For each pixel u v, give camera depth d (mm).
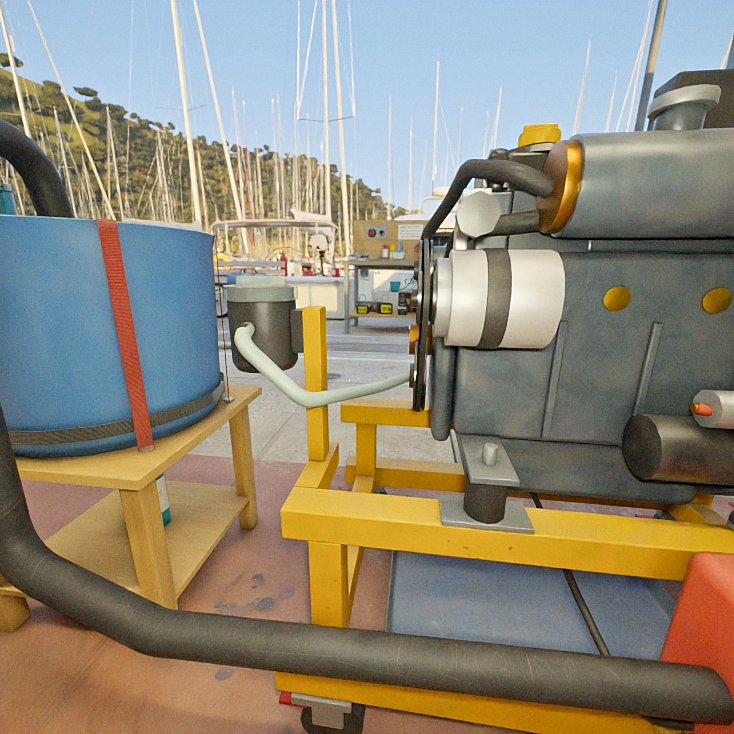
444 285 410
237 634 419
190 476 1303
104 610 433
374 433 937
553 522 495
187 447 668
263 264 4549
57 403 571
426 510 517
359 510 516
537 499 745
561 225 415
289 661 404
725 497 1208
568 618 780
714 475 438
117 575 746
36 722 598
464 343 441
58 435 577
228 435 1625
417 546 501
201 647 415
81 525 889
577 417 532
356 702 516
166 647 418
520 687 380
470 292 396
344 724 554
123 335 577
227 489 1038
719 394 423
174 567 767
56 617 776
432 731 590
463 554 494
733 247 469
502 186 514
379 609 801
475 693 389
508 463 482
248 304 548
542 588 853
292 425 1734
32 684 652
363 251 4593
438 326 432
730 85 703
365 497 545
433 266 588
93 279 545
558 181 402
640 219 391
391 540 504
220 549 967
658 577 463
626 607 807
